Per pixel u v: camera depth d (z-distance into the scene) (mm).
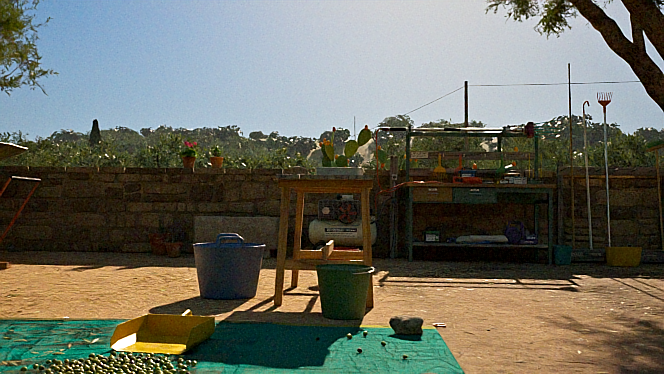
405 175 7206
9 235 7443
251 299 3637
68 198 7442
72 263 5849
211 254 3580
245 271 3626
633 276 5289
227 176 7326
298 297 3755
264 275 4998
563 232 7114
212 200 7349
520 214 7127
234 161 43407
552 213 6491
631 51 6774
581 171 6996
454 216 7186
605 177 7081
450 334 2675
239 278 3609
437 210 7187
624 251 6292
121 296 3699
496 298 3821
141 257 6685
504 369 2085
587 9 6962
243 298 3644
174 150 40460
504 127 6808
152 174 7396
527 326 2893
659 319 3133
